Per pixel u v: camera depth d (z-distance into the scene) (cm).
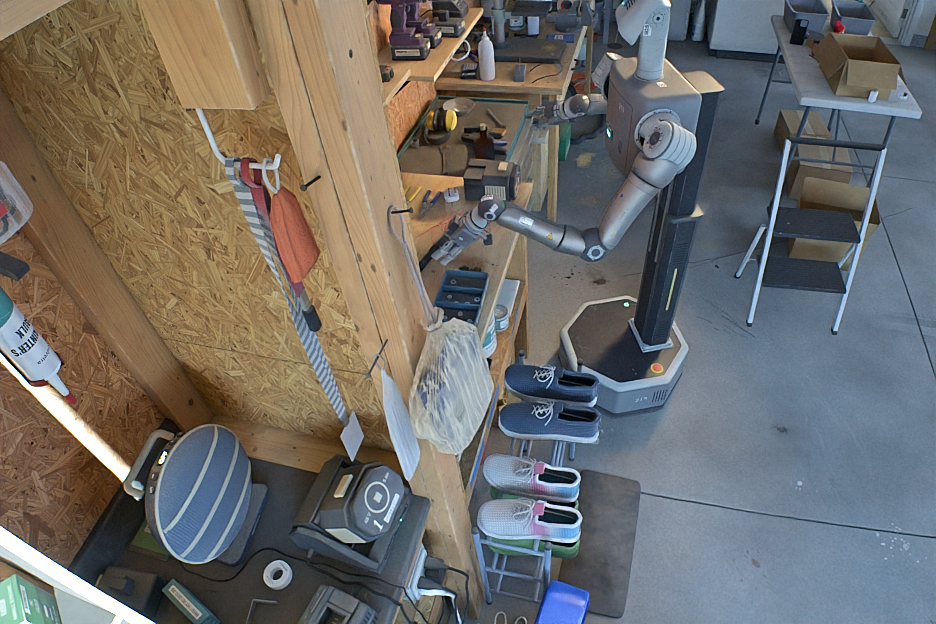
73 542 105.0
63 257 93.5
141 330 113.6
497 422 236.3
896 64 252.5
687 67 464.9
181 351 121.6
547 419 163.1
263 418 135.0
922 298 271.0
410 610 140.1
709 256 303.0
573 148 387.3
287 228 65.2
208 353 119.0
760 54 463.3
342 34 54.2
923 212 317.3
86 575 106.3
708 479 216.2
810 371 246.8
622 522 206.3
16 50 72.0
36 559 63.7
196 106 56.0
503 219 151.1
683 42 502.0
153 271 102.2
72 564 104.3
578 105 198.5
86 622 76.8
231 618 105.9
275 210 62.7
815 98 269.7
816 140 226.2
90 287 99.9
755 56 466.1
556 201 314.6
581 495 214.8
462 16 223.9
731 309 275.7
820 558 190.9
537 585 180.1
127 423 117.1
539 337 272.1
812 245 286.0
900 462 212.5
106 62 70.3
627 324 239.7
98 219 95.2
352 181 63.3
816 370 246.9
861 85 257.6
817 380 243.2
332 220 68.5
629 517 207.4
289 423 133.3
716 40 461.3
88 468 107.8
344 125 58.1
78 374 103.5
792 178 331.0
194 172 81.1
